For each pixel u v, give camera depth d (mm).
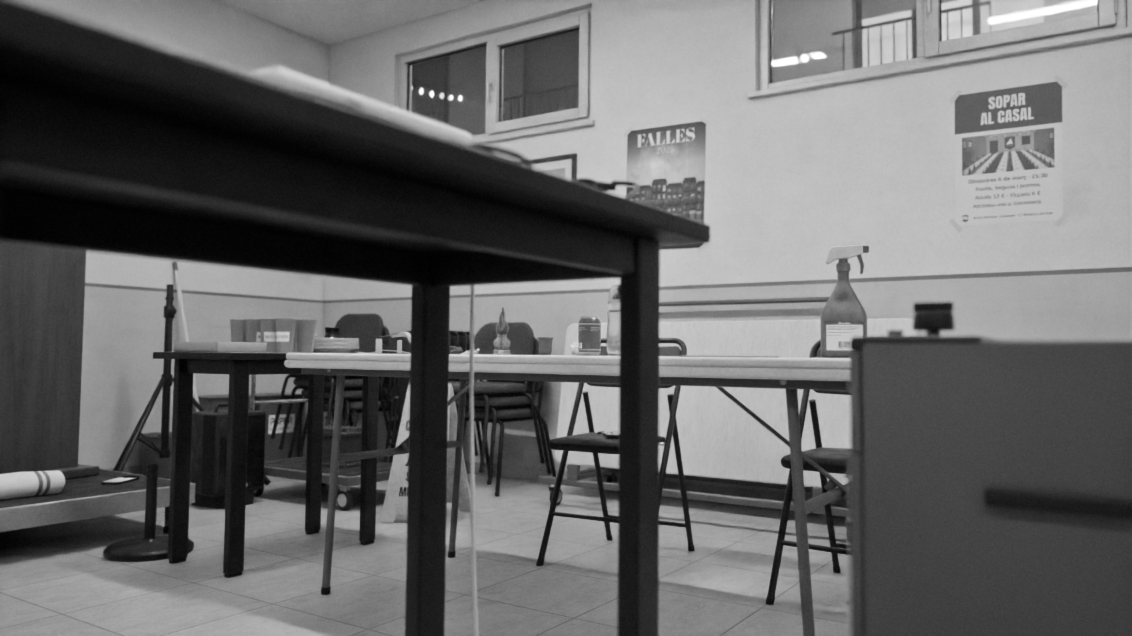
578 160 4915
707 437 4001
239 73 537
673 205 4557
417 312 1285
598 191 900
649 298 1098
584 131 4902
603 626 2305
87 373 4689
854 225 4021
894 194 3927
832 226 4079
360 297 5867
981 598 820
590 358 2005
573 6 4988
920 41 3940
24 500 3031
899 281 3895
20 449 3422
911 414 863
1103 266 3458
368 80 5930
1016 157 3653
